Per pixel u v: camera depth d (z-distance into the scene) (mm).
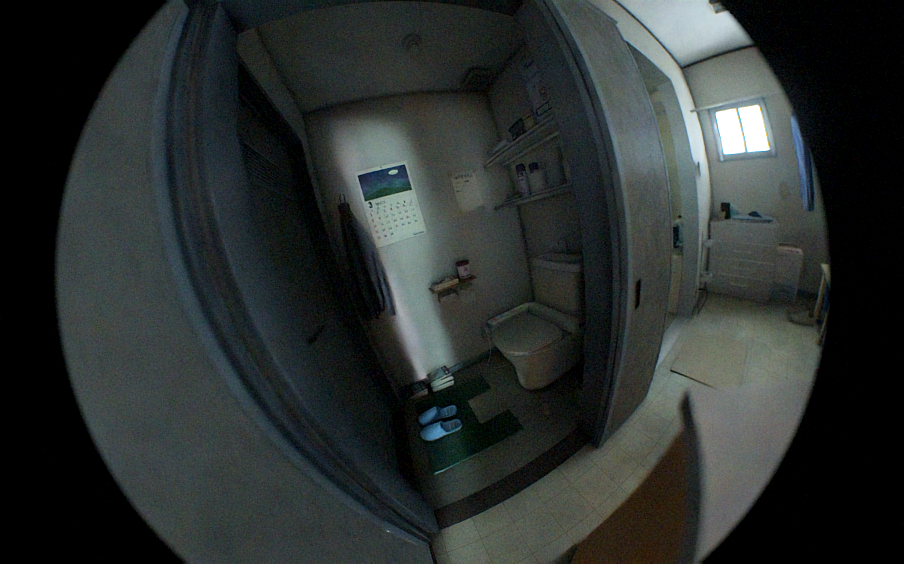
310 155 1008
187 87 134
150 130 94
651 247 470
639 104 387
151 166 111
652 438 545
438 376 1408
